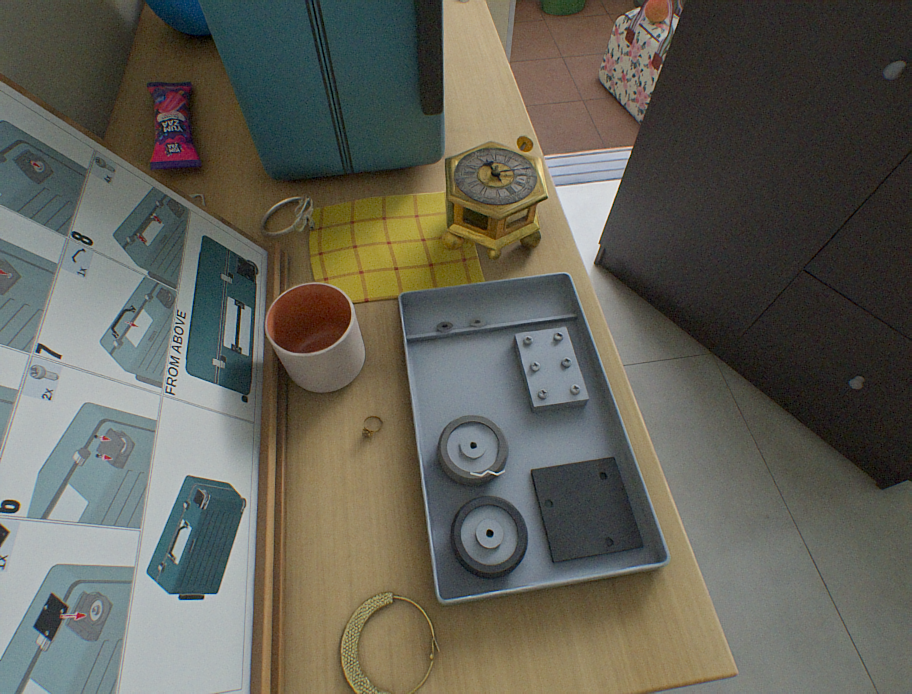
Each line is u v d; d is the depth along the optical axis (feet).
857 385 3.458
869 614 3.495
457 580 1.359
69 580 0.974
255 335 1.660
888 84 2.516
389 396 1.651
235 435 1.436
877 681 3.296
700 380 4.430
